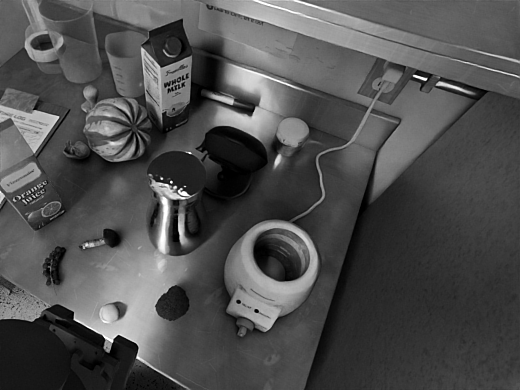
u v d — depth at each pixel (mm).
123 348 282
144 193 686
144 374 1311
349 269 778
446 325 379
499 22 292
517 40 279
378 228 717
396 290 521
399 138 722
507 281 326
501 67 275
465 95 566
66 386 257
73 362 270
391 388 423
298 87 718
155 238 577
